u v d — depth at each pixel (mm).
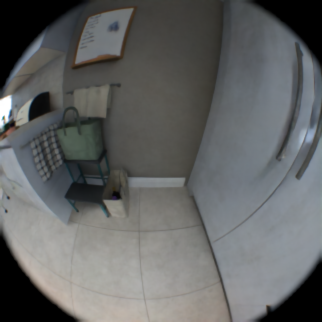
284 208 198
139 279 410
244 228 378
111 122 734
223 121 605
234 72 409
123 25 252
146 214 905
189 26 323
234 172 519
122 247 602
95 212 787
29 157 246
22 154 179
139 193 1098
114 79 545
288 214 172
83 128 518
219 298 244
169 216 924
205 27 317
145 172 1080
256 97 322
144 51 455
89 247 501
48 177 404
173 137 902
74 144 556
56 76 322
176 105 744
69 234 503
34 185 282
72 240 475
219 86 614
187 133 898
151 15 226
